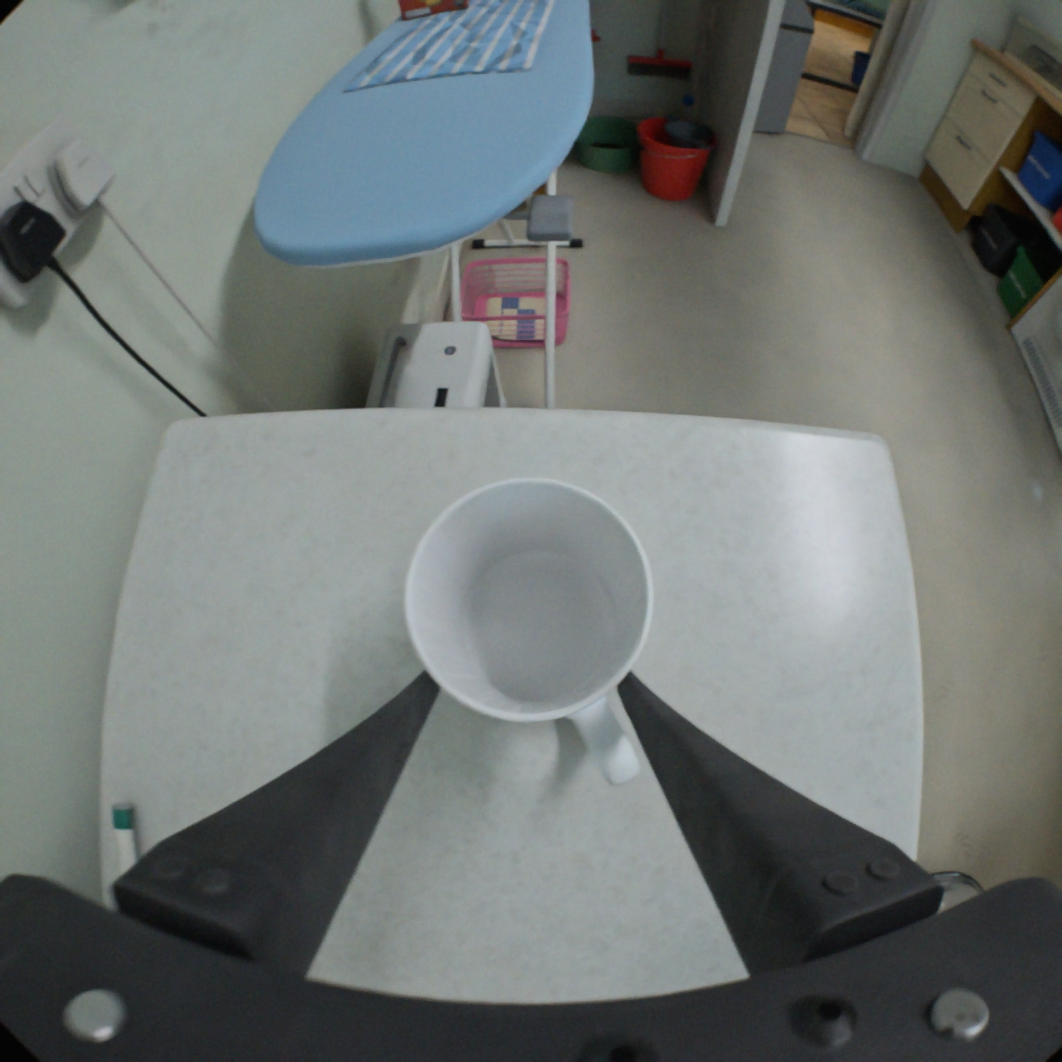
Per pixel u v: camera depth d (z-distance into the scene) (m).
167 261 0.360
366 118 0.397
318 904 0.055
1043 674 0.937
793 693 0.226
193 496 0.279
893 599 0.239
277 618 0.250
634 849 0.204
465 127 0.370
